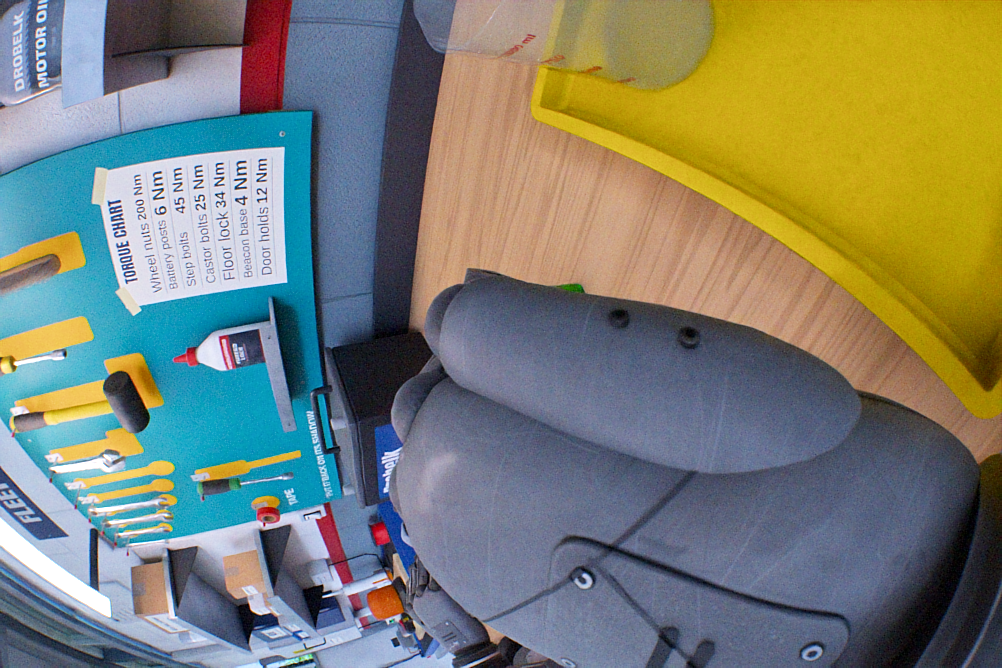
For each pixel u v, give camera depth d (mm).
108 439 498
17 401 330
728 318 218
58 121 219
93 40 104
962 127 61
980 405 70
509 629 60
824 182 139
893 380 129
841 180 130
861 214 126
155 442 570
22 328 297
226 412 631
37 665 572
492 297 57
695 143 199
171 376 521
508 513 51
